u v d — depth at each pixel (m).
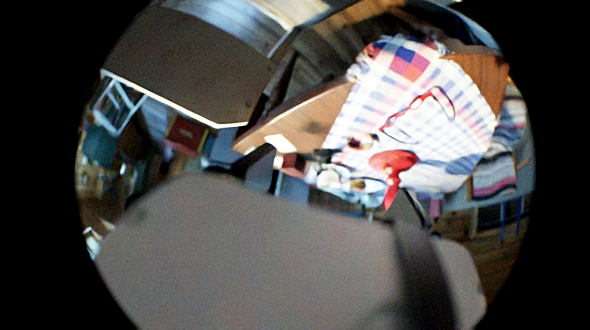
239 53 0.200
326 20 0.502
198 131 1.674
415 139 0.283
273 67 0.257
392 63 0.140
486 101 0.089
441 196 0.653
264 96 0.652
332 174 0.507
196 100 0.162
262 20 0.509
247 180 0.063
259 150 0.076
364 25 0.477
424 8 0.139
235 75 0.202
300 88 1.067
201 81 0.162
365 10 0.379
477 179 0.484
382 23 0.425
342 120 0.288
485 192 0.418
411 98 0.185
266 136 0.398
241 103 0.217
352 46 0.640
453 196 0.773
